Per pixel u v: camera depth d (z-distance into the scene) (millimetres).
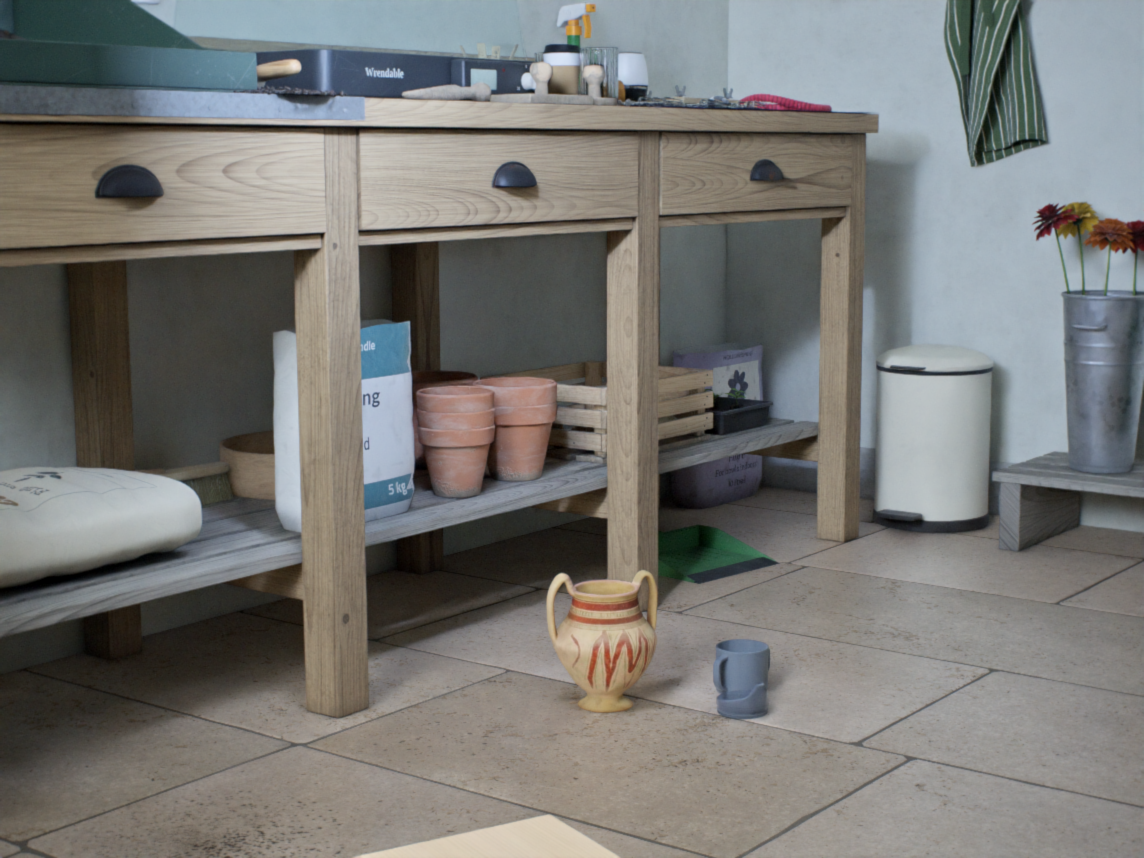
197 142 2298
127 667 2874
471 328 3673
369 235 2578
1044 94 3873
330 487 2553
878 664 2868
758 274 4360
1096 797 2276
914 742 2487
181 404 3086
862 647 2967
